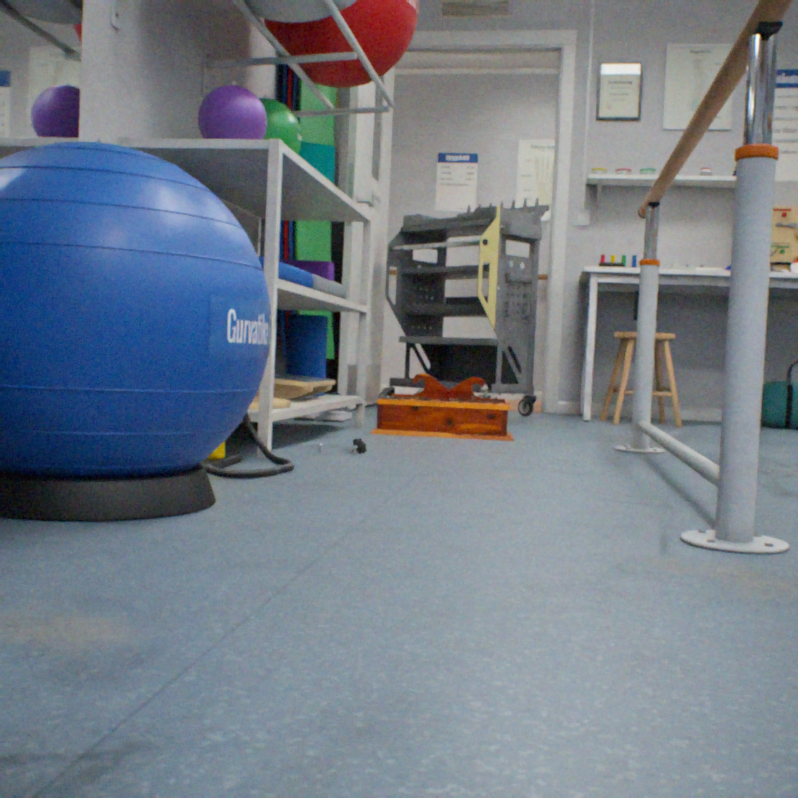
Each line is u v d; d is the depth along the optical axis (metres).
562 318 5.449
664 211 5.343
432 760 0.678
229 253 1.587
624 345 4.851
